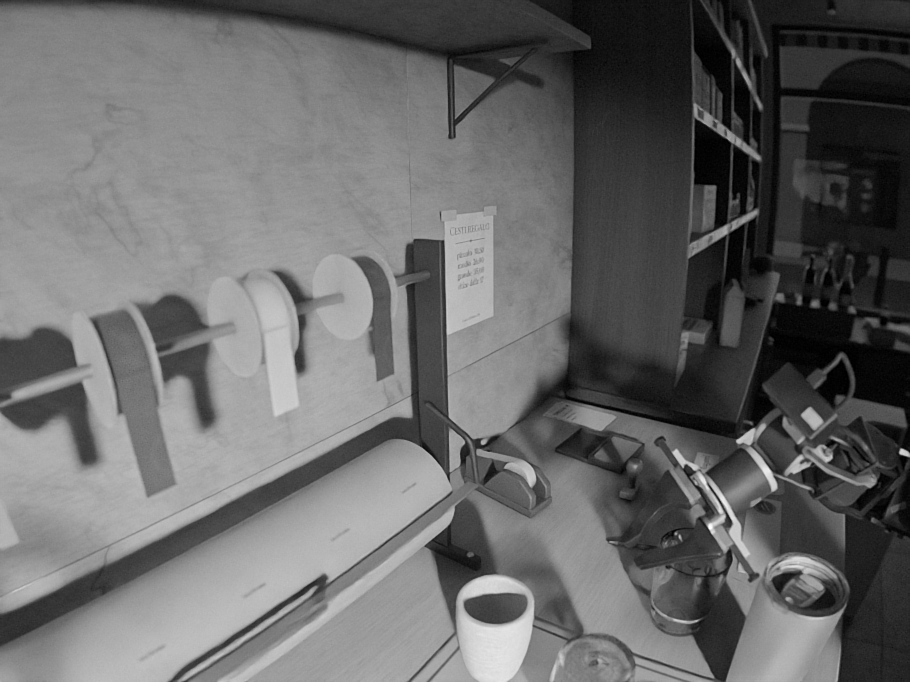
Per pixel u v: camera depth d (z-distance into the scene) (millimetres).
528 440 1033
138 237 433
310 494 514
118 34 370
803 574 405
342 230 638
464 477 883
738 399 1164
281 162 546
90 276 402
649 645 529
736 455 459
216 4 428
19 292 351
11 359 352
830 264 2702
